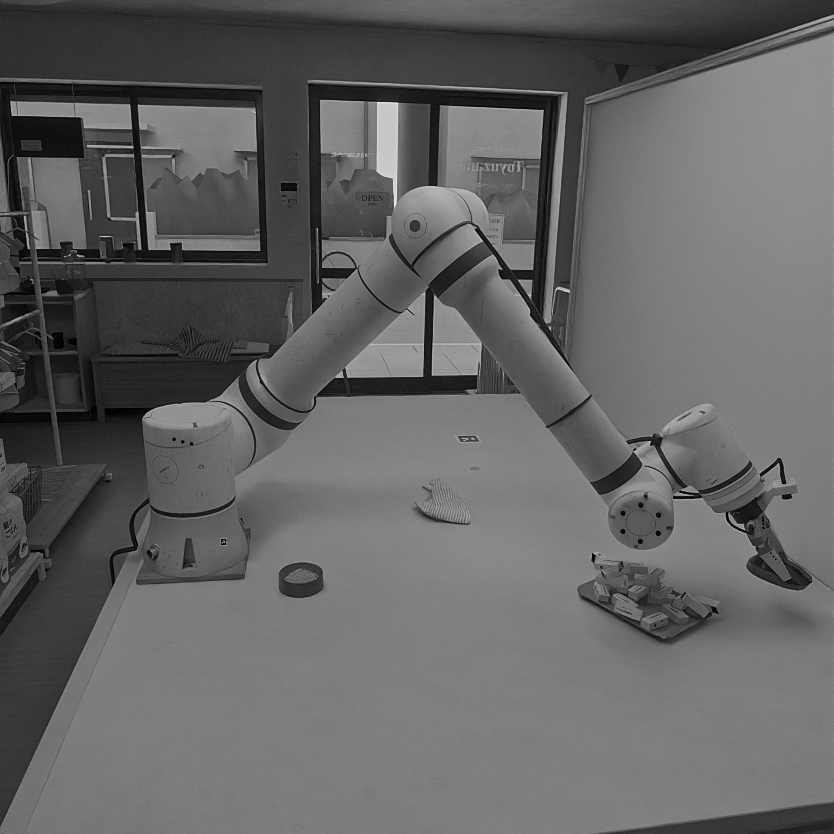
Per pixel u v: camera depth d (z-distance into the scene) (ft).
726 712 3.294
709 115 5.588
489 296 3.622
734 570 4.603
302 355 4.470
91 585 8.616
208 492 4.256
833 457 4.359
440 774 2.904
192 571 4.278
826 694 3.426
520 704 3.326
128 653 3.619
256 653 3.652
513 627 3.934
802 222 4.578
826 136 4.337
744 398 5.247
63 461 12.576
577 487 5.903
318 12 13.413
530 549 4.828
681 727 3.194
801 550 4.664
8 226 14.946
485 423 7.548
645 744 3.089
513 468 6.292
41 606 8.142
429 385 17.572
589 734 3.143
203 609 4.029
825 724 3.222
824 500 4.444
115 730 3.091
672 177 6.181
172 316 15.612
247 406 4.617
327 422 7.452
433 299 16.932
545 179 16.623
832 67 4.263
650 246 6.611
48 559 8.931
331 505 5.444
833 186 4.295
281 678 3.466
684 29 13.905
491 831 2.640
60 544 9.600
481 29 14.457
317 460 6.368
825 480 4.432
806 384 4.584
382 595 4.223
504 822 2.680
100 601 8.283
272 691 3.372
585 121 7.870
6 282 8.953
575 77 15.333
